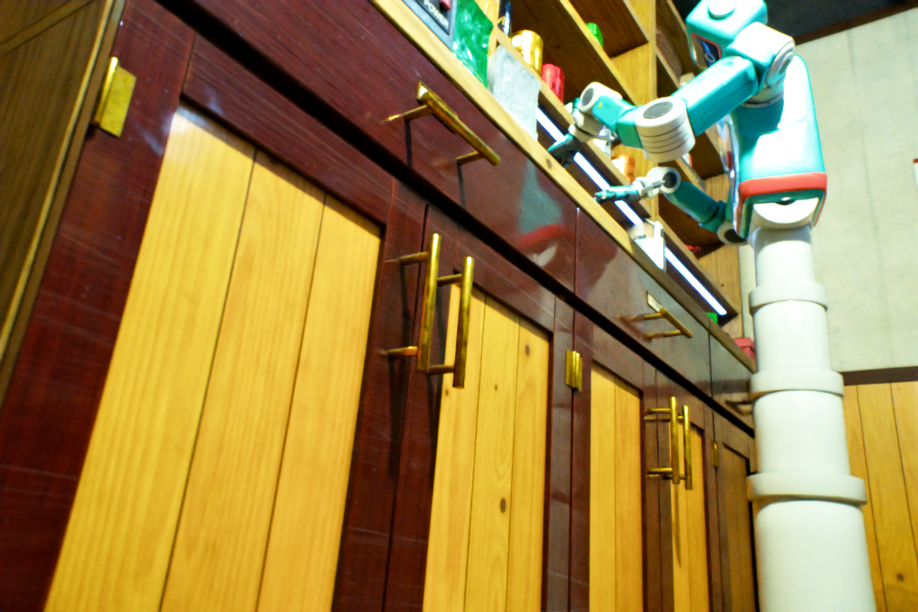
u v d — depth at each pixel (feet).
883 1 9.537
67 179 1.555
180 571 1.637
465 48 3.500
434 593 2.340
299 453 1.965
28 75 1.875
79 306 1.511
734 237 5.533
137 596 1.550
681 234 9.304
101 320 1.544
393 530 2.190
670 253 7.479
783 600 3.418
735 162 4.263
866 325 8.334
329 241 2.178
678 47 9.057
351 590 2.012
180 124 1.811
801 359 3.794
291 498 1.921
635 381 3.922
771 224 4.090
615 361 3.743
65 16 1.872
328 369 2.097
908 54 9.133
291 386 1.975
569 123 5.627
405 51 2.604
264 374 1.907
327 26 2.277
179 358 1.711
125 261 1.608
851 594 3.338
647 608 3.610
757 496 3.665
